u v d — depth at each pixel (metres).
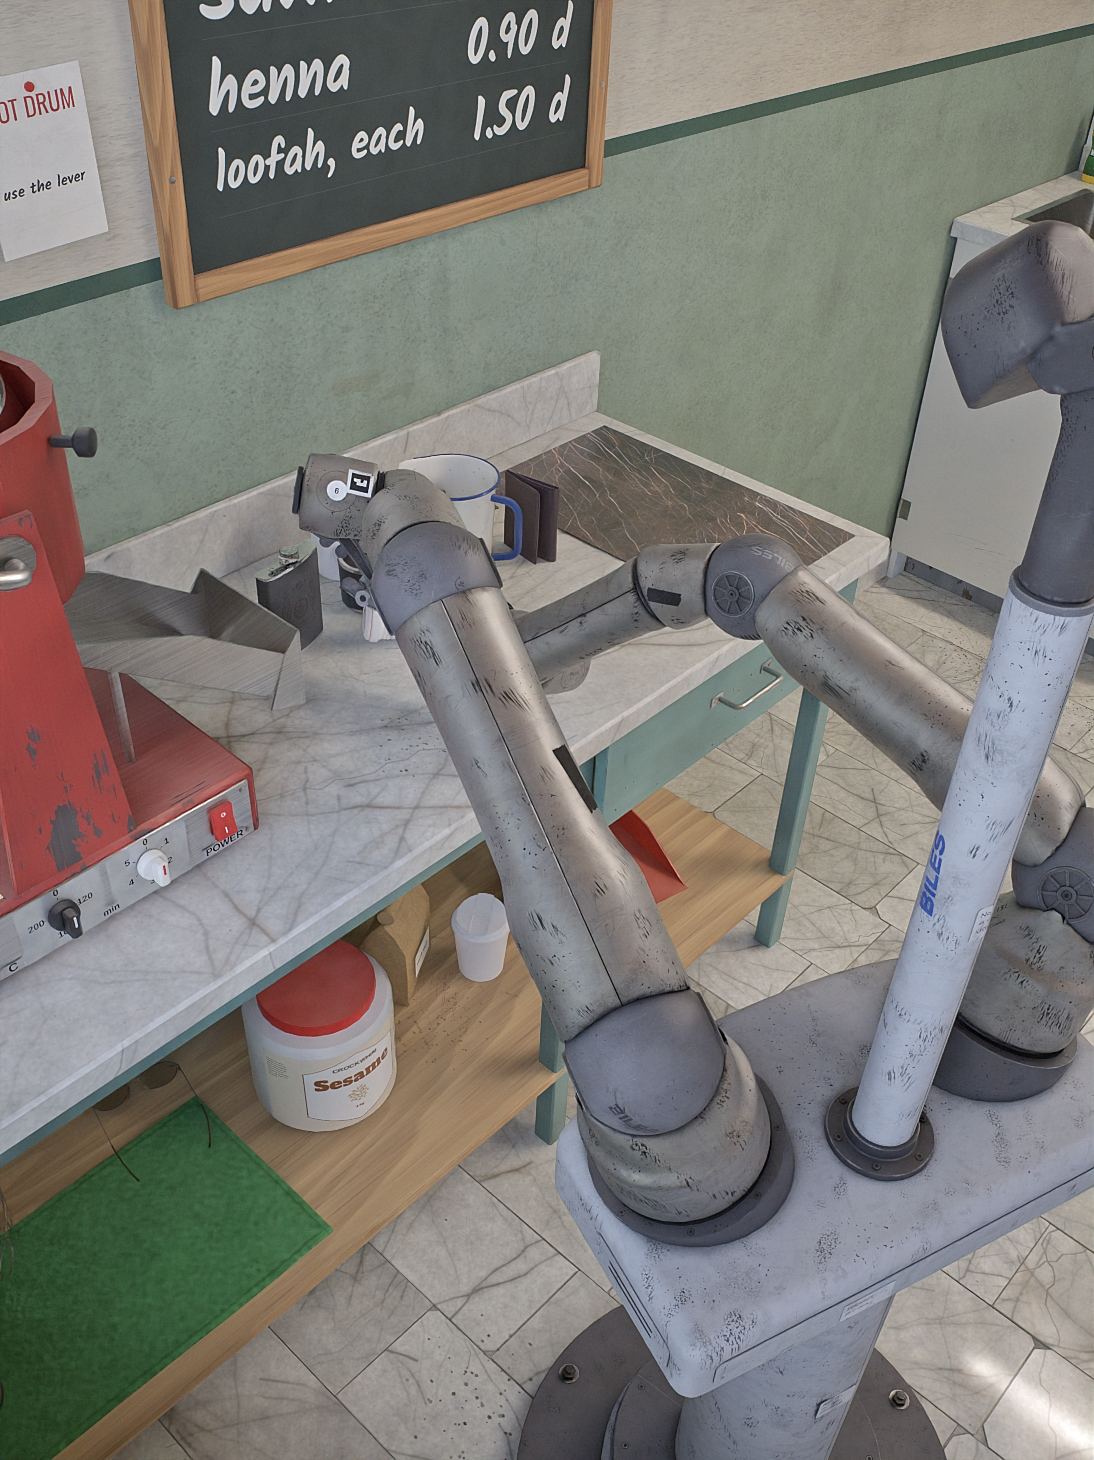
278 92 1.451
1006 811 0.843
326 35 1.462
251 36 1.395
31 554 0.988
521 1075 1.906
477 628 0.960
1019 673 0.782
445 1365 1.751
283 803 1.382
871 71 2.308
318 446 1.755
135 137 1.366
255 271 1.527
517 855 0.931
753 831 2.597
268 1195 1.733
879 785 2.720
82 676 1.082
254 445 1.674
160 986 1.186
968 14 2.460
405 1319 1.799
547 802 0.932
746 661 1.720
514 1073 1.908
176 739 1.307
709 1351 0.955
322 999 1.744
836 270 2.524
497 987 2.031
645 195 2.012
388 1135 1.818
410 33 1.544
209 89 1.388
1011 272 0.685
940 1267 1.072
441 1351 1.766
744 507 1.907
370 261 1.676
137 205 1.404
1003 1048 1.120
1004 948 1.099
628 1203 1.010
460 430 1.922
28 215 1.316
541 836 0.926
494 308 1.882
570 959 0.908
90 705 1.102
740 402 2.483
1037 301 0.679
